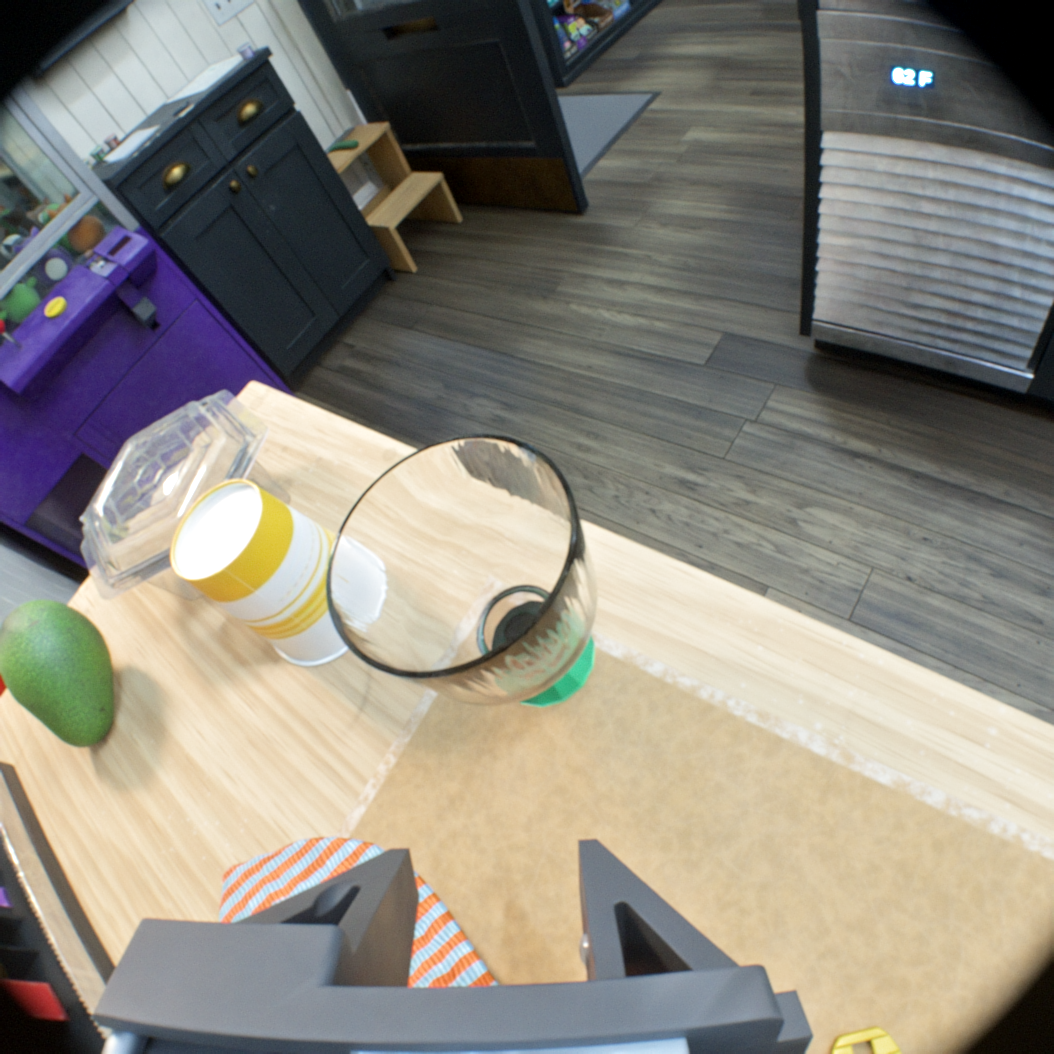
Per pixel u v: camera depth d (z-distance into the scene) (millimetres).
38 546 1547
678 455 1415
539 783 258
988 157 799
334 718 309
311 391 2056
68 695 326
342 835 272
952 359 1147
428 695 293
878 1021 176
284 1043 63
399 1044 62
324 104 2040
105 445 1388
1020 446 1137
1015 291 948
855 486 1227
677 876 222
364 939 85
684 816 232
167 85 1621
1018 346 1034
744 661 254
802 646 248
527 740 269
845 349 1377
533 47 1553
